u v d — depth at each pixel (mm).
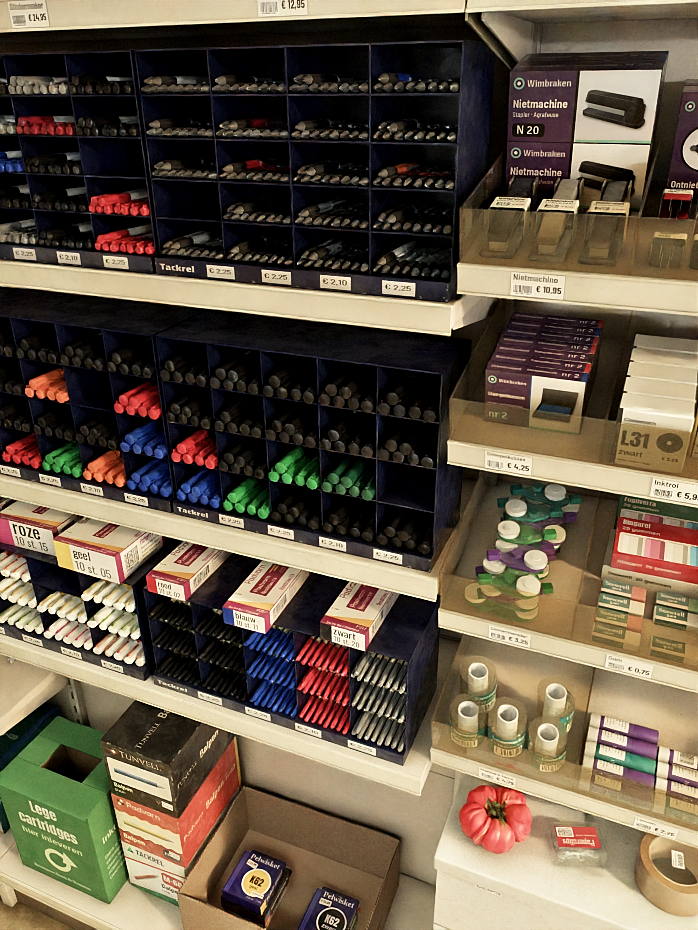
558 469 853
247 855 1699
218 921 1548
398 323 843
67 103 1032
